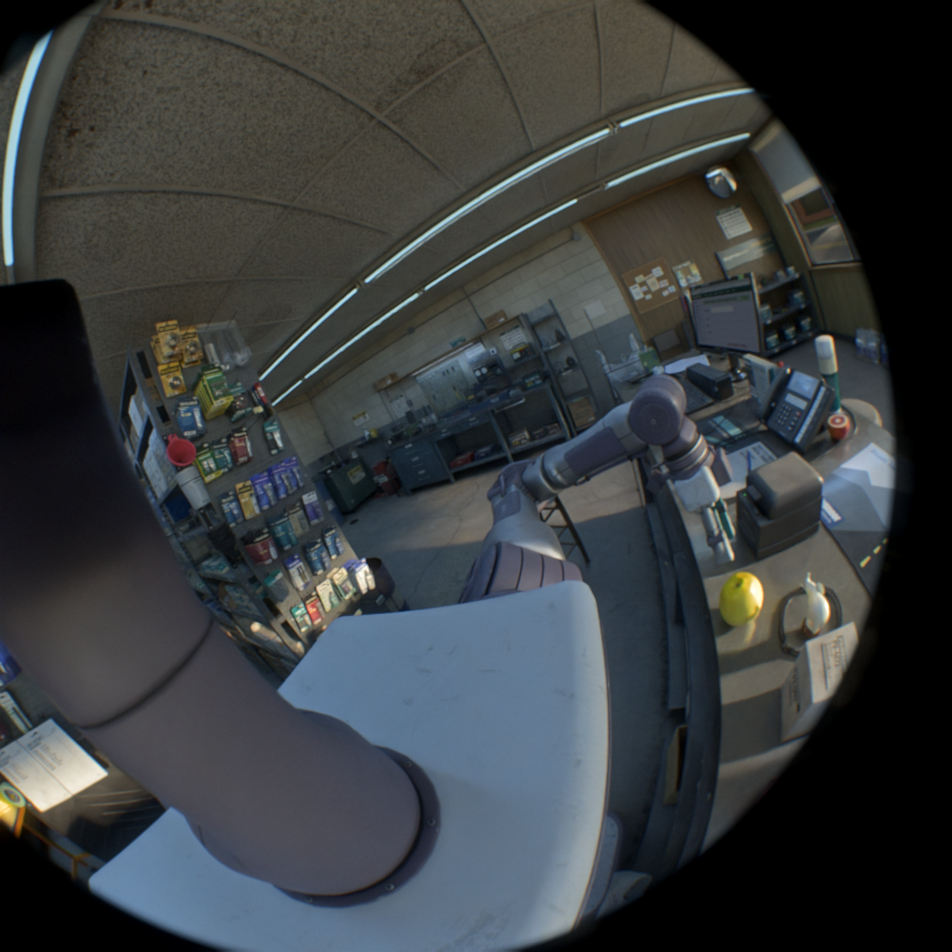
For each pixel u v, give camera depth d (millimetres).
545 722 72
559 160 1404
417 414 5527
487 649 125
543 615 125
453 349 4453
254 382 1765
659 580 1161
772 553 205
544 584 213
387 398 5756
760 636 140
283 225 1362
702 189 1483
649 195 2073
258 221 1232
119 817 325
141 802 443
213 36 233
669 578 1046
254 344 2781
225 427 1557
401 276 2895
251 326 2391
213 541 1268
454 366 4786
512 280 3770
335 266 2107
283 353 3339
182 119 487
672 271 2371
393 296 3419
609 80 499
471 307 4274
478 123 964
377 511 5409
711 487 215
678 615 805
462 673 118
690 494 241
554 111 857
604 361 1731
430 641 151
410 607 2352
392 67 554
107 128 348
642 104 607
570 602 122
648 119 747
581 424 3629
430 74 611
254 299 1996
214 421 1520
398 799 53
